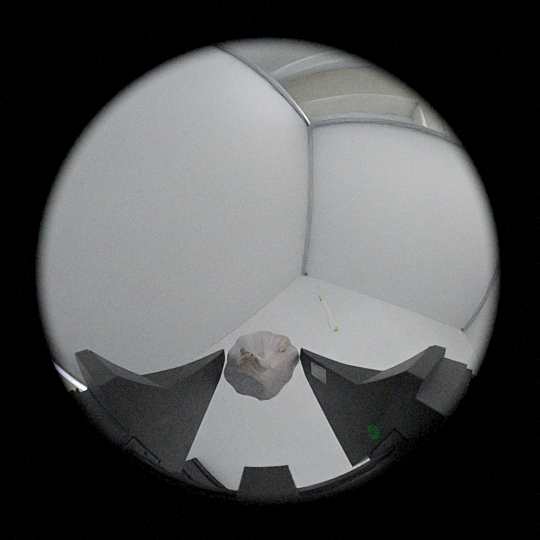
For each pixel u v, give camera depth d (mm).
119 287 102
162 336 177
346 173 384
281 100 173
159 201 126
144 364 136
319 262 656
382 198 329
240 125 157
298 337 344
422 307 299
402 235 322
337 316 414
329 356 271
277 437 100
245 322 402
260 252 371
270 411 154
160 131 65
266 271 427
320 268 664
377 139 203
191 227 188
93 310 60
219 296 289
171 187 132
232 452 63
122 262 102
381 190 317
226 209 234
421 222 235
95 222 51
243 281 347
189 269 208
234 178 218
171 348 196
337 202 475
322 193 502
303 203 516
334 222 524
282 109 201
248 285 370
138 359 126
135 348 124
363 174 337
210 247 234
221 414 138
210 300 269
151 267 146
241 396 184
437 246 200
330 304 482
